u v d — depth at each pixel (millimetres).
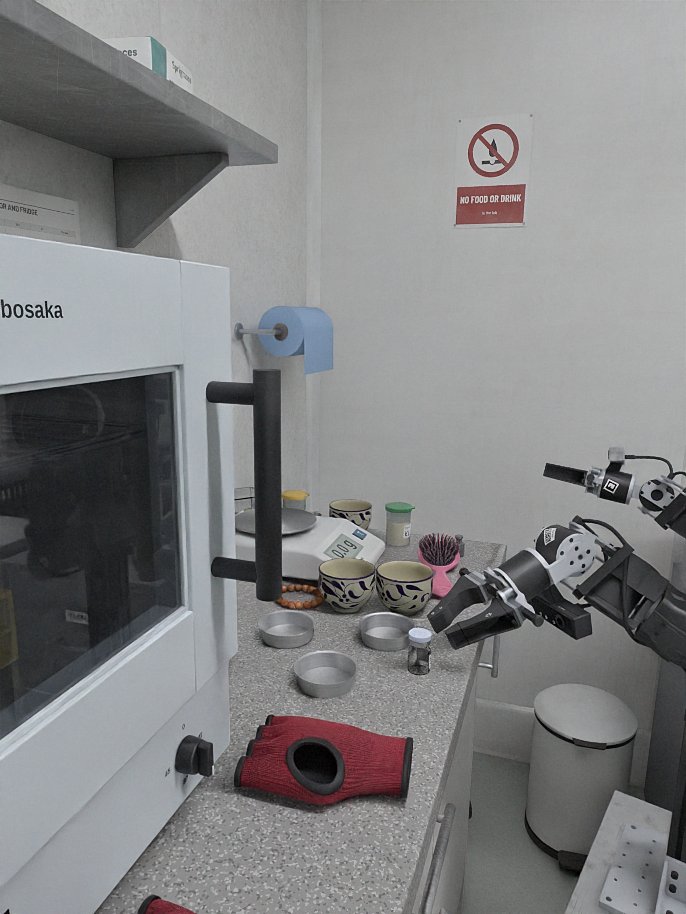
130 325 430
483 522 1960
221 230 1465
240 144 996
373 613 975
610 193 1684
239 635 902
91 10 1033
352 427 2032
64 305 373
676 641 766
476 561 1190
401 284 1898
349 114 1850
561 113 1683
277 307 1570
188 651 535
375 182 1864
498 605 795
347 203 1901
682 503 1121
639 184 1659
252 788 611
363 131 1847
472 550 1246
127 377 439
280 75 1680
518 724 2033
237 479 1637
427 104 1780
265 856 535
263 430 514
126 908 486
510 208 1762
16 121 893
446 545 1157
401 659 846
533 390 1840
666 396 1735
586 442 1822
